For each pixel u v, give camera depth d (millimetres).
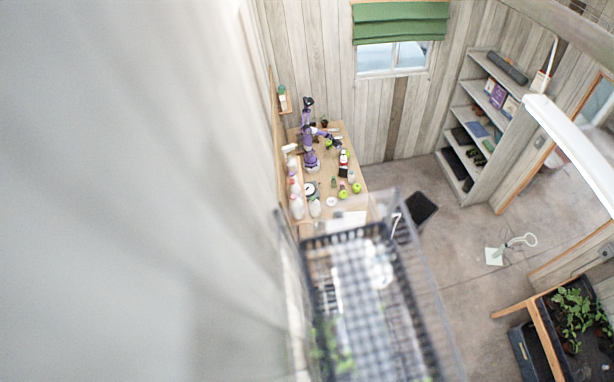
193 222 326
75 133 144
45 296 99
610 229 1336
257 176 841
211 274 346
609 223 1344
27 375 71
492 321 2126
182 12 360
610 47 511
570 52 1418
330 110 2607
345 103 2566
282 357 633
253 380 385
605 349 1182
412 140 3175
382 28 1907
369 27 1892
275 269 835
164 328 206
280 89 2094
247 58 993
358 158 3278
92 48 161
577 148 719
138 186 218
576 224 2594
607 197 608
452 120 2911
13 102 93
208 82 473
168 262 246
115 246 172
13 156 93
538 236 2583
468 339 2065
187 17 381
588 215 2640
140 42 237
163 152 276
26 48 98
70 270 123
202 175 387
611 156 3201
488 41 2155
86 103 157
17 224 91
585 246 1577
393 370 582
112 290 156
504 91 1984
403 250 2684
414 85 2505
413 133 3076
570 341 1288
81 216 142
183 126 340
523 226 2686
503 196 2628
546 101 884
